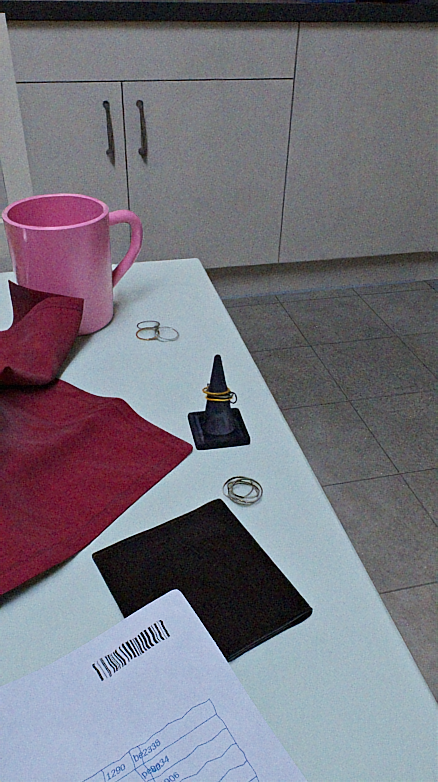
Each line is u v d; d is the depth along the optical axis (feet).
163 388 1.494
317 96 6.005
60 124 5.613
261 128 6.054
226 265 6.813
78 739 0.823
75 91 5.489
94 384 1.502
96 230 1.549
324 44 5.751
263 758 0.809
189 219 6.412
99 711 0.852
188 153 6.027
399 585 4.012
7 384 1.360
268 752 0.815
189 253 6.628
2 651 0.926
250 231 6.649
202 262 6.724
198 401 1.454
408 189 6.805
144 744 0.817
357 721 0.853
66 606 0.992
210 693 0.867
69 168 5.848
